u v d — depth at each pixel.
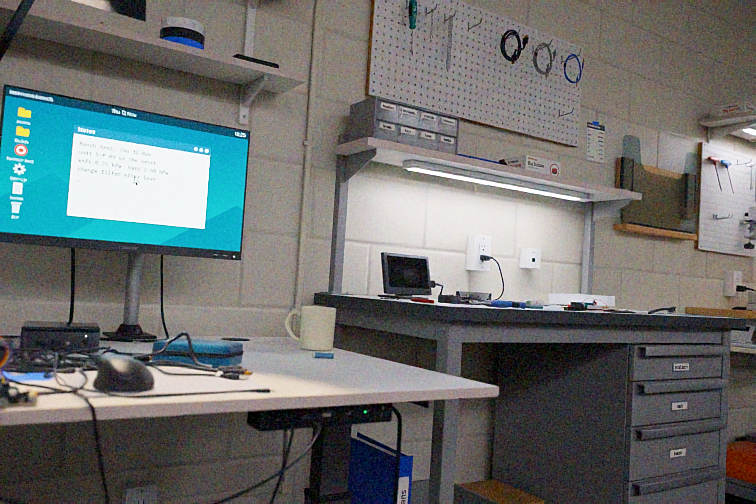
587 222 2.470
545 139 2.379
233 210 1.481
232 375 0.964
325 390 0.940
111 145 1.338
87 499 1.531
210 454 1.695
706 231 2.931
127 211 1.355
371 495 1.684
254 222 1.767
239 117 1.736
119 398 0.790
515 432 2.094
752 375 3.187
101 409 0.743
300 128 1.845
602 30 2.580
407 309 1.484
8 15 1.345
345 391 0.942
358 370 1.174
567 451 1.918
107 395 0.791
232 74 1.648
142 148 1.372
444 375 1.179
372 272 1.975
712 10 3.016
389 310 1.544
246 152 1.499
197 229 1.435
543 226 2.387
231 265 1.730
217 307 1.710
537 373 2.037
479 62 2.186
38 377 0.898
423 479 2.075
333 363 1.250
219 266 1.712
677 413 1.867
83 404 0.744
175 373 0.964
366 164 1.966
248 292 1.755
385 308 1.558
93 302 1.545
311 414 0.927
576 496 1.879
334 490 1.341
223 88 1.722
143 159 1.373
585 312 1.602
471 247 2.159
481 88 2.190
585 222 2.477
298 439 1.834
